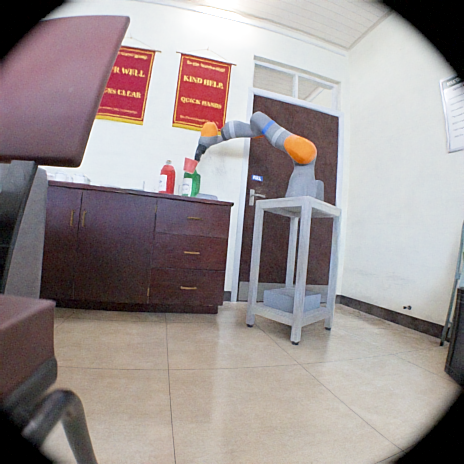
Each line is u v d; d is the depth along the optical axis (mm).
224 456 557
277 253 2398
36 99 227
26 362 138
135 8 2078
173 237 1698
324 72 2553
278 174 2406
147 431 618
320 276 2510
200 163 2224
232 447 590
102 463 479
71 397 149
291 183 1628
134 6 2075
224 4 2232
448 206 1541
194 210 1734
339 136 2573
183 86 2178
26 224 654
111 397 746
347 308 2350
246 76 2336
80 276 1555
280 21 2388
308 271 2477
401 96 1945
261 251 2359
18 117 218
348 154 2605
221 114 2262
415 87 1796
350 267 2467
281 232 2410
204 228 1750
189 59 2191
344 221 2582
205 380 923
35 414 115
